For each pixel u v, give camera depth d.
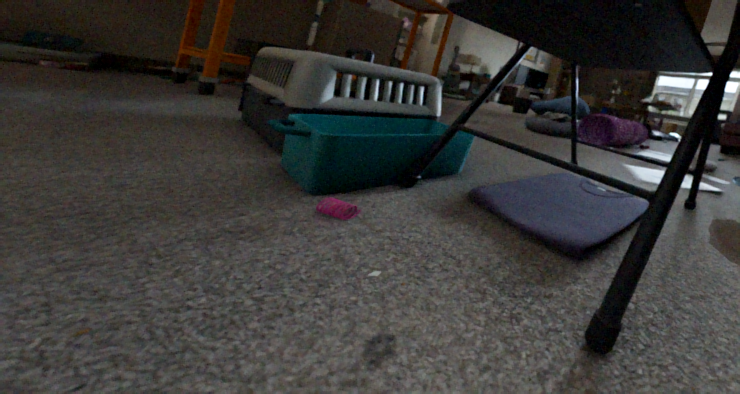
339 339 0.187
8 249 0.211
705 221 0.566
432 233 0.339
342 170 0.393
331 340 0.186
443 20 3.665
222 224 0.285
